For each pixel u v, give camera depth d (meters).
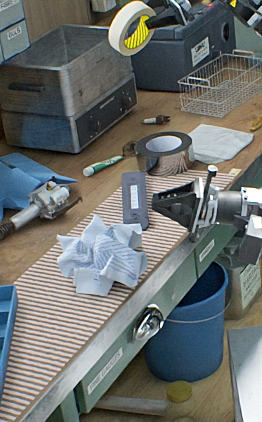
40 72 2.088
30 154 2.210
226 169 2.052
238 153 2.117
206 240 1.961
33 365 1.497
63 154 2.194
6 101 2.168
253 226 1.526
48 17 2.445
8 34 2.069
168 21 2.028
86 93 2.154
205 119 2.301
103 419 2.426
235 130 2.204
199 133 2.217
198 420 2.392
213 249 2.000
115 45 2.010
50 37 2.313
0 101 2.180
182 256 1.807
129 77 2.322
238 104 2.366
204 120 2.296
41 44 2.283
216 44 2.560
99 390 1.636
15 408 1.409
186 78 2.434
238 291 2.711
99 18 2.666
